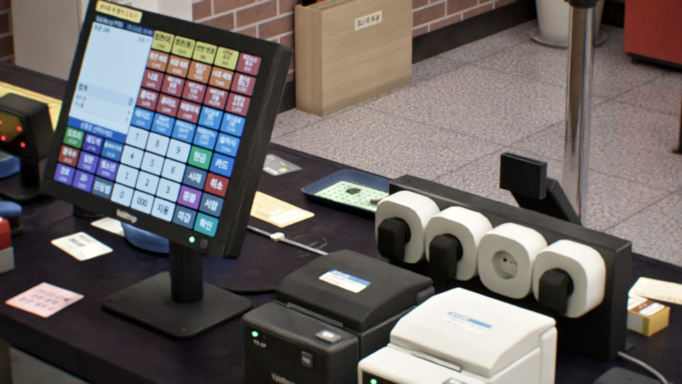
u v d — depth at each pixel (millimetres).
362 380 1944
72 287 2370
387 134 5575
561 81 6079
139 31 2226
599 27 6706
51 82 3208
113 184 2222
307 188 2674
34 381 2358
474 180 5199
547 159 5362
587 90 4048
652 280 2384
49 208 2636
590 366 2150
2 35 4766
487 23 6563
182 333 2224
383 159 5365
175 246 2279
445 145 5479
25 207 2639
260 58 2098
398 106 5830
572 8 3983
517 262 2156
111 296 2327
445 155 5396
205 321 2257
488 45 6479
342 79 5763
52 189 2288
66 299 2331
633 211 4970
